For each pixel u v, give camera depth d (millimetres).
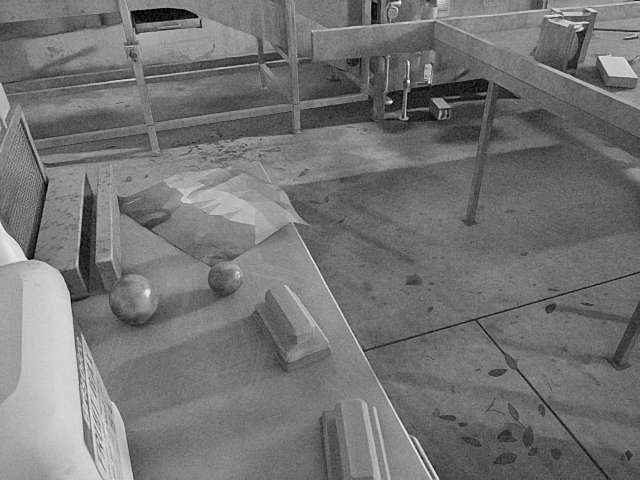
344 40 2153
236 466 499
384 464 472
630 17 2471
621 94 1648
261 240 805
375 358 1688
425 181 2641
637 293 1917
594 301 1886
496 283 1980
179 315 673
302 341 588
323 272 2057
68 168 2845
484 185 2595
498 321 1814
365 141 3048
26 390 295
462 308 1871
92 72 4013
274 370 595
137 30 2556
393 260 2111
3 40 3679
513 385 1588
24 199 819
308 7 2836
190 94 3769
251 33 2780
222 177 977
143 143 3091
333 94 3705
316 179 2682
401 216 2378
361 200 2501
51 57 3875
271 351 619
